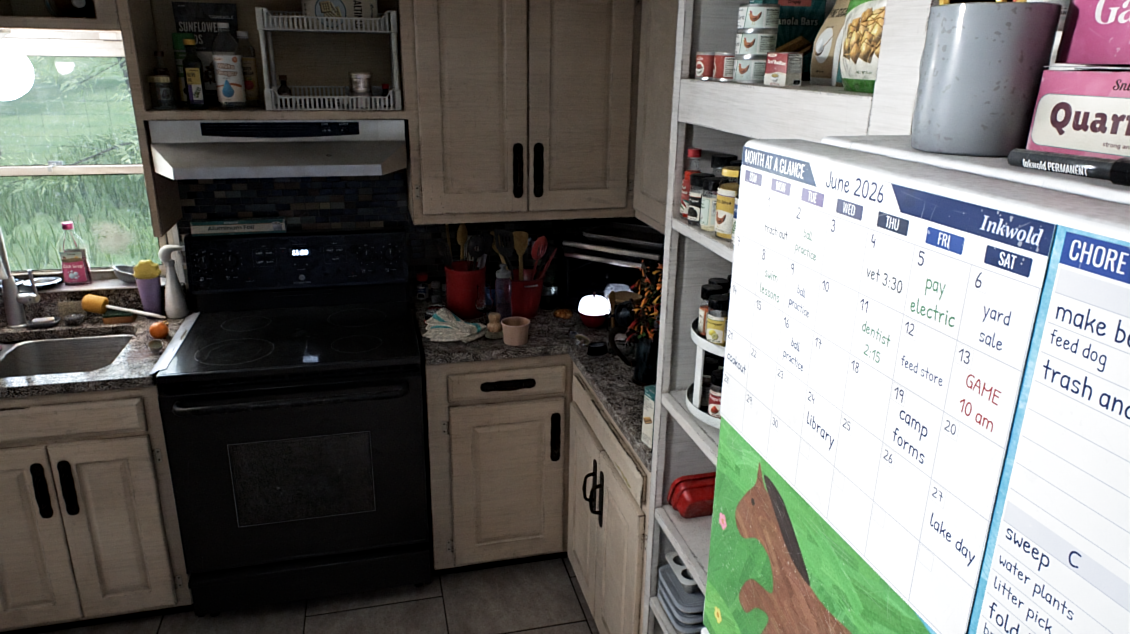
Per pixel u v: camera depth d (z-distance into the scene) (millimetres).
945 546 501
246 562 2498
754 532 765
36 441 2300
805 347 648
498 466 2675
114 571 2463
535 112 2613
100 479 2361
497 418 2615
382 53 2746
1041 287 417
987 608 469
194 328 2643
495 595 2749
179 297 2760
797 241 650
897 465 542
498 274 2659
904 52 909
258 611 2659
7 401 2246
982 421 463
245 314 2787
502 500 2721
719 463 834
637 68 2669
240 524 2452
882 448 557
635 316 2190
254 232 2778
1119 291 373
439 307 2803
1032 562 434
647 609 1966
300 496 2471
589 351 2462
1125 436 375
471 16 2471
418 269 3033
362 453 2475
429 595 2746
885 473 556
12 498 2317
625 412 2105
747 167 726
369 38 2721
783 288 677
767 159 689
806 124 1118
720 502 838
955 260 476
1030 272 423
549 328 2734
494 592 2764
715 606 870
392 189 2913
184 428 2314
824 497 635
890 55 933
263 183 2799
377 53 2742
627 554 2102
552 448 2700
